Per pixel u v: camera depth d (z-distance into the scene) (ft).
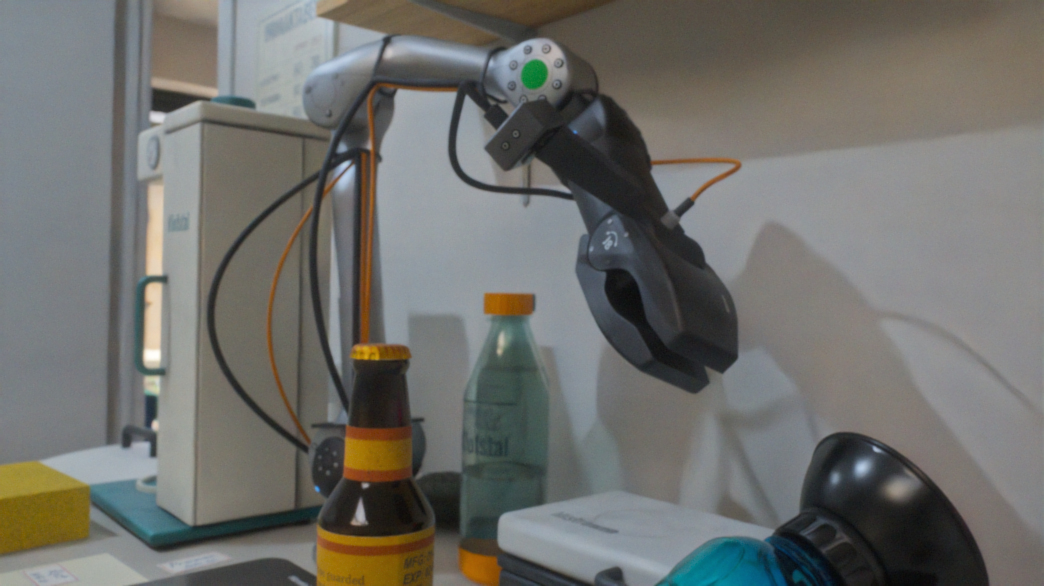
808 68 2.492
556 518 2.241
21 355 7.383
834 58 2.430
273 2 5.303
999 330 2.086
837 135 2.419
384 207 4.267
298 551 2.743
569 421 3.231
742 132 2.662
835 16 2.429
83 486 2.825
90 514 3.127
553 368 3.303
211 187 2.772
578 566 2.044
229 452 2.826
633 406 2.987
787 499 2.521
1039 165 2.025
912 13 2.262
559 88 2.296
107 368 7.999
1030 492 2.028
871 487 1.437
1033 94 2.037
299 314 3.008
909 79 2.265
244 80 5.627
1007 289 2.074
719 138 2.727
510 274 3.510
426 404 3.958
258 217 2.484
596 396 3.125
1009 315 2.070
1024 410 2.041
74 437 7.672
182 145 2.866
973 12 2.144
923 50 2.238
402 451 1.416
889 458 1.446
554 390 3.297
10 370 7.329
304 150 3.008
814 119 2.474
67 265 7.613
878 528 1.412
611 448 3.064
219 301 2.796
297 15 4.955
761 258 2.602
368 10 3.223
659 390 2.899
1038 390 2.019
